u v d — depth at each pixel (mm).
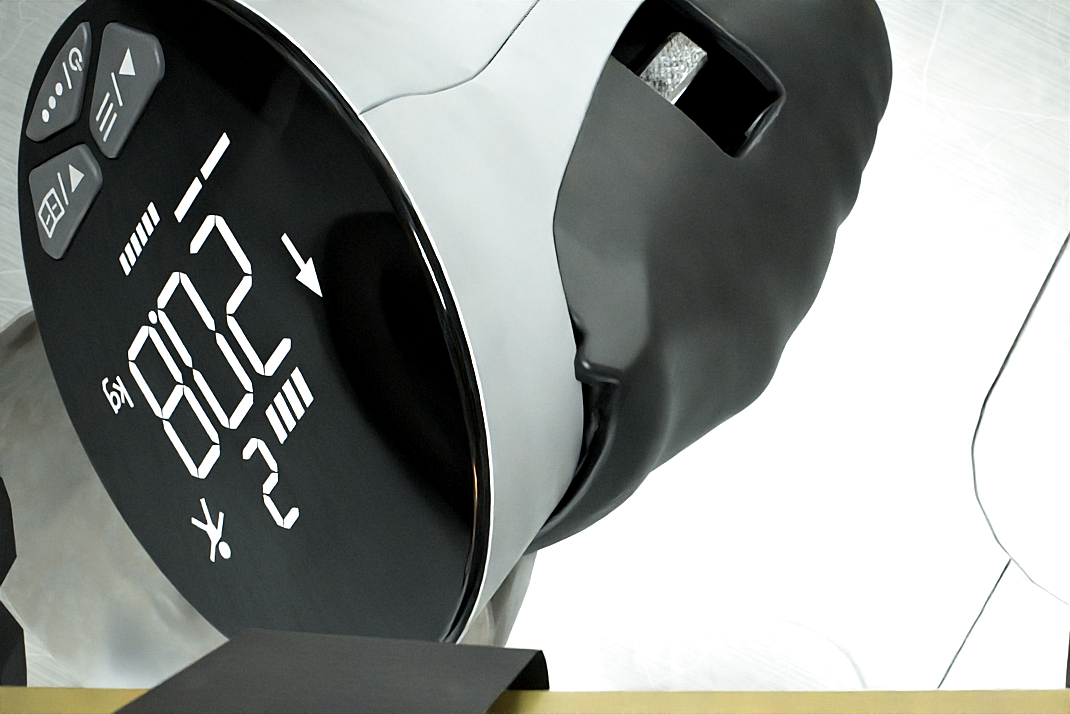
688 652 405
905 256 342
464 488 191
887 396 359
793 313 252
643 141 236
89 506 389
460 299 189
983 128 325
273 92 193
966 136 327
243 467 208
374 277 191
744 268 240
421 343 190
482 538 192
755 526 383
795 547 383
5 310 412
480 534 192
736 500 381
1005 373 347
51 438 378
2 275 407
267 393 203
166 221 206
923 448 362
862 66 282
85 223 215
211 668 71
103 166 211
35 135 217
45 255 222
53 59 213
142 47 203
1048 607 373
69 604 383
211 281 204
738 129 294
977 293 342
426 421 192
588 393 214
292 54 191
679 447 233
